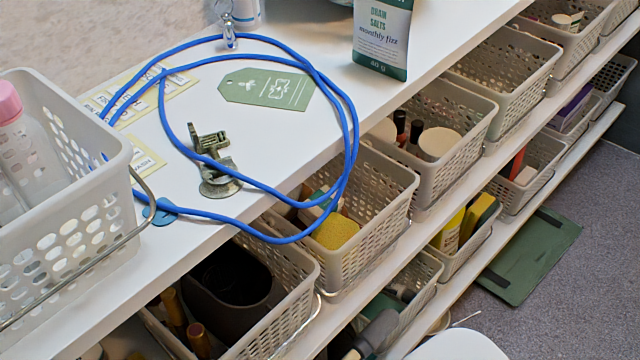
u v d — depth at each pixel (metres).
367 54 0.511
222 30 0.541
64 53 0.487
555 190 1.442
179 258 0.383
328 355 0.953
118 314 0.363
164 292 0.577
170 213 0.409
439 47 0.542
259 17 0.576
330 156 0.464
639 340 1.155
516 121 0.846
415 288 1.107
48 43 0.472
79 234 0.374
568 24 0.882
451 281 1.114
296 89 0.505
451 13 0.584
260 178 0.432
